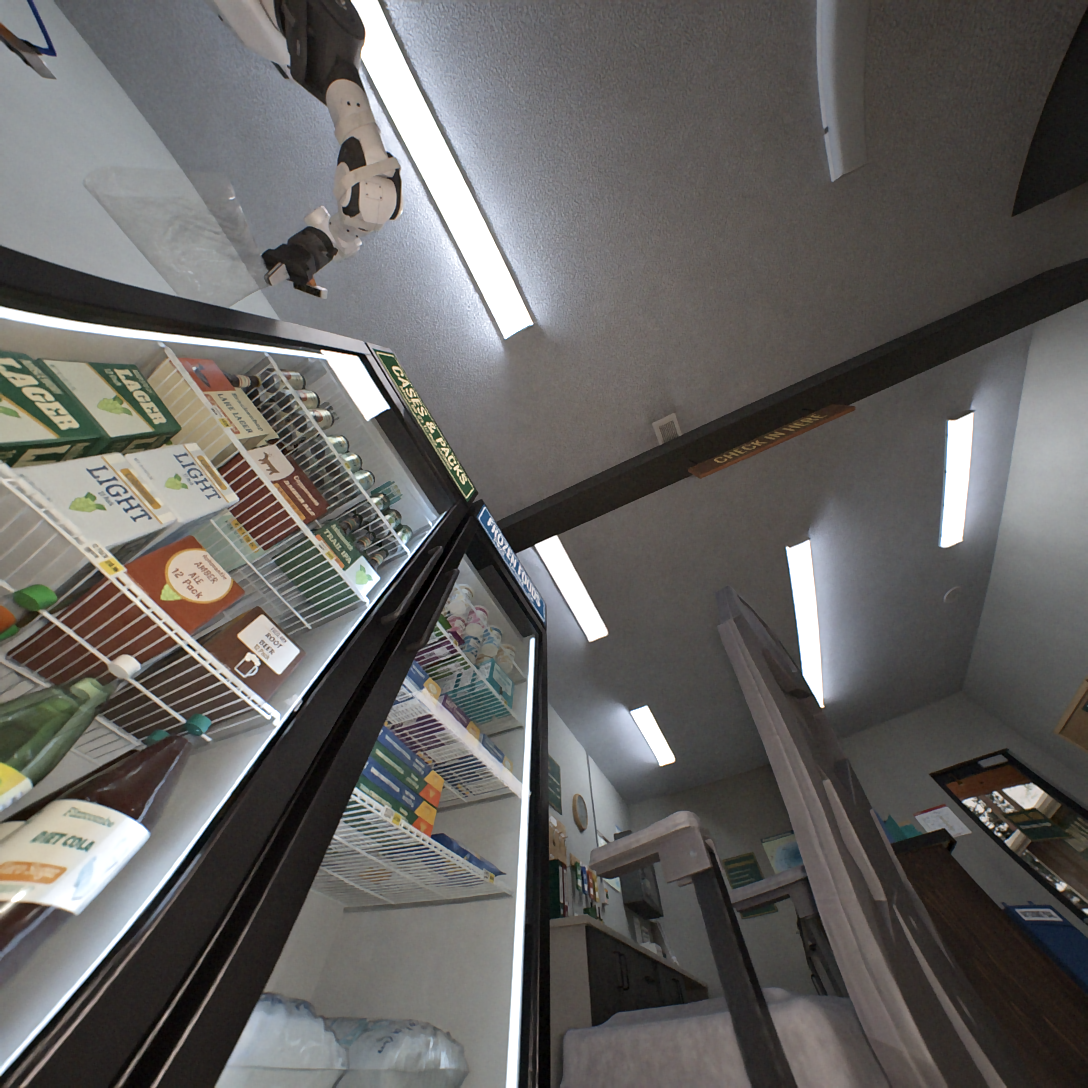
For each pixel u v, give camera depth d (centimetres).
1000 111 141.9
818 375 196.7
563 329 193.4
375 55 130.7
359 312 187.8
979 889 101.9
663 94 141.4
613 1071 36.9
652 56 134.8
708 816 384.9
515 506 243.8
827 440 220.6
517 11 128.3
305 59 51.9
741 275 178.6
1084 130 136.9
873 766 341.1
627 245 173.6
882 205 158.4
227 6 47.8
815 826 41.2
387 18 129.1
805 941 186.9
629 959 157.3
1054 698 253.0
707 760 392.2
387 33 127.7
